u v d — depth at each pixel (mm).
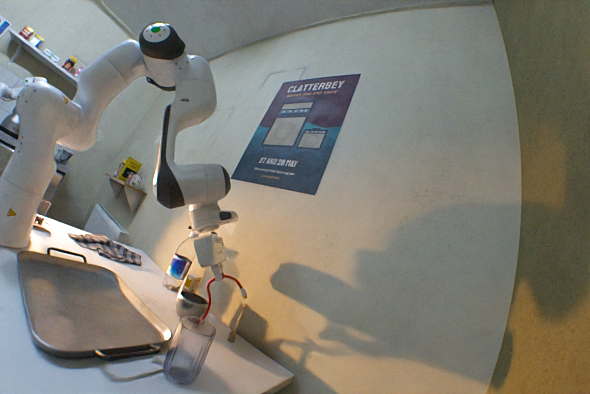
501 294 365
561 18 225
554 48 266
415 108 650
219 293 696
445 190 512
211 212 547
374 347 443
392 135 650
